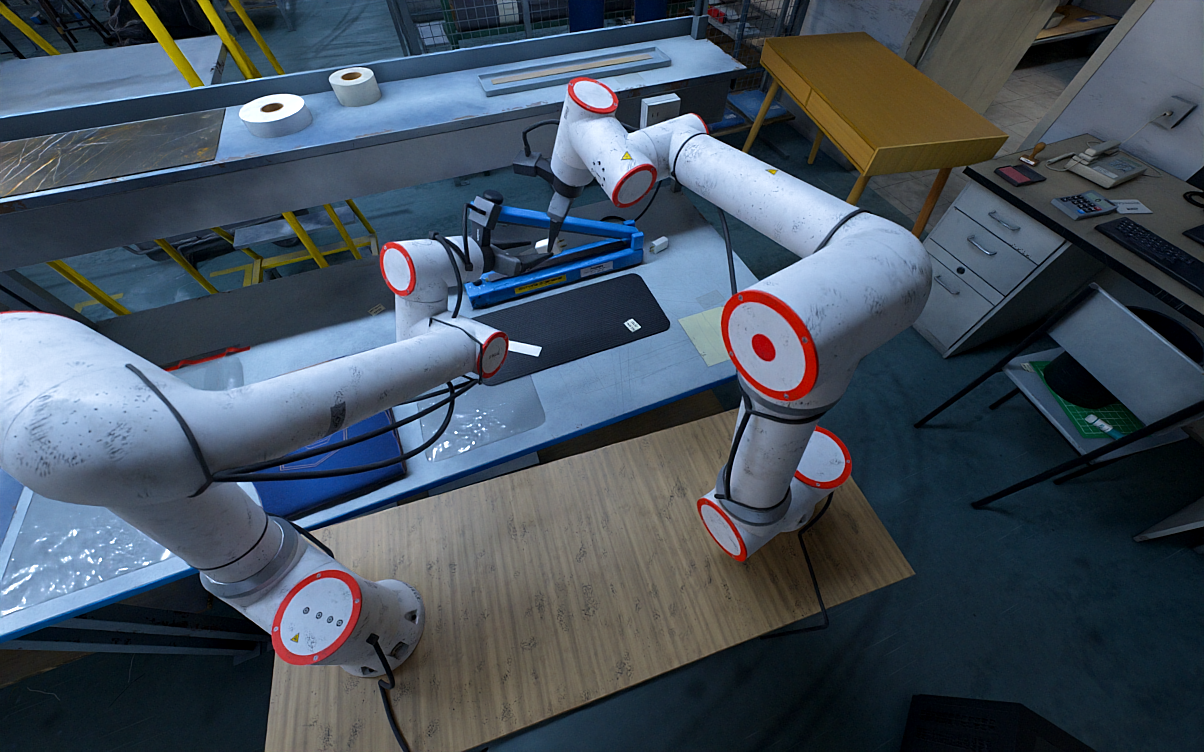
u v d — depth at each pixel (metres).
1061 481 1.717
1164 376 1.107
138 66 1.160
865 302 0.379
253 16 4.750
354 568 0.825
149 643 1.089
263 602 0.611
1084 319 1.247
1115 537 1.623
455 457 0.948
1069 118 1.911
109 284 2.375
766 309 0.384
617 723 1.310
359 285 1.251
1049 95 3.706
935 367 2.069
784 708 1.331
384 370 0.505
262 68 3.980
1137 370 1.158
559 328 1.155
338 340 1.135
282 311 1.193
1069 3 4.141
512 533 0.862
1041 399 1.444
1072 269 1.757
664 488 0.915
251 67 1.355
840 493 0.910
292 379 0.428
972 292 1.871
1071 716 1.322
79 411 0.314
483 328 0.673
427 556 0.837
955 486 1.734
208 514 0.500
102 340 0.388
